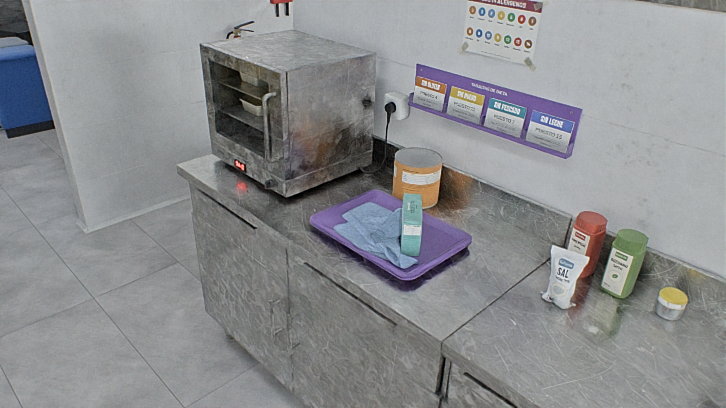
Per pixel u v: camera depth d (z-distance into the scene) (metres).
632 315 1.336
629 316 1.332
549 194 1.602
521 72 1.539
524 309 1.342
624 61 1.330
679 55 1.240
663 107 1.300
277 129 1.669
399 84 1.888
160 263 2.915
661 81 1.285
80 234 3.135
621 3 1.292
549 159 1.564
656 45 1.267
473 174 1.782
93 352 2.337
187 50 3.189
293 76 1.601
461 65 1.677
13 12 5.448
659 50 1.266
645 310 1.354
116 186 3.190
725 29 1.161
